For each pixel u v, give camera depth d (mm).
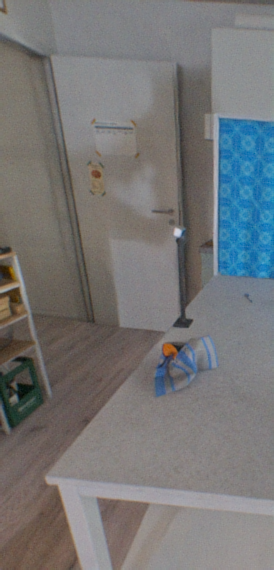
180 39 1945
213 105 1781
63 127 2067
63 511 1201
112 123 2031
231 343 1028
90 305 2614
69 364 2092
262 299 1434
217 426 680
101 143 2084
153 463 582
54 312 2694
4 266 1496
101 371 2047
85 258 2418
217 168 1515
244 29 1688
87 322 2667
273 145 1491
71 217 2333
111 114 2013
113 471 560
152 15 1911
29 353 2176
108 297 2533
